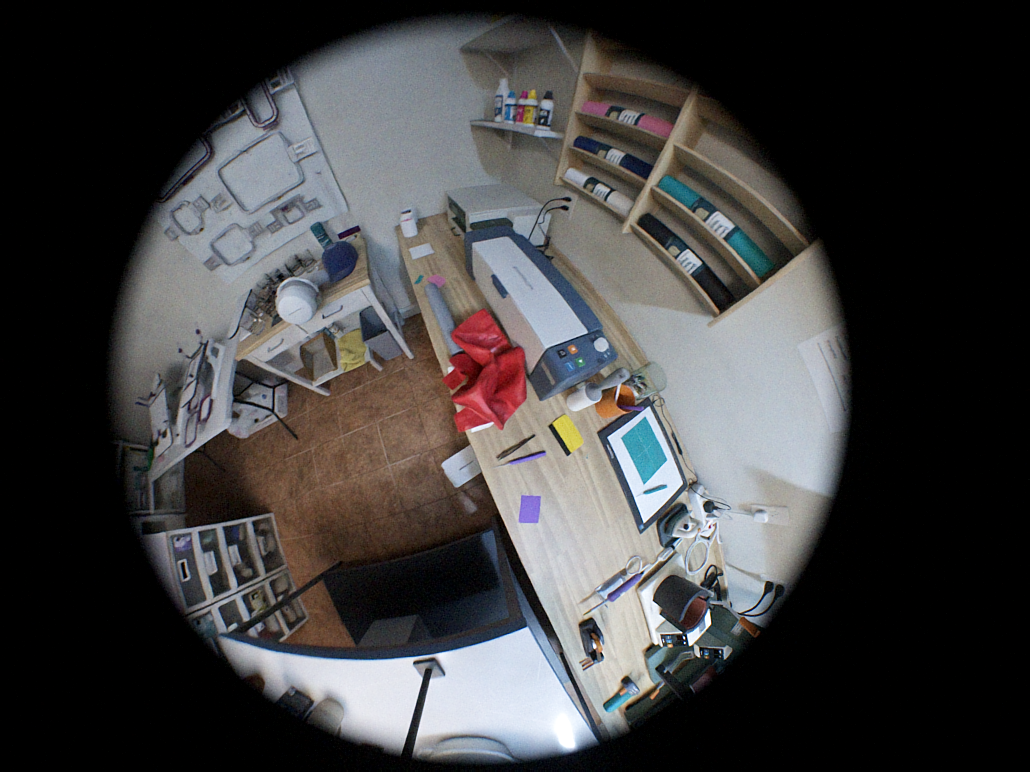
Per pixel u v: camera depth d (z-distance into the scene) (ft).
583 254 2.077
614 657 0.778
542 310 1.358
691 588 0.723
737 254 0.511
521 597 2.424
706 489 1.249
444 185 2.499
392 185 2.183
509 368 1.698
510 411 1.678
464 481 3.319
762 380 0.687
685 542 1.161
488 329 1.741
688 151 0.404
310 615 2.416
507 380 1.663
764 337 0.612
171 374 1.898
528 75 0.834
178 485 2.844
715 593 0.765
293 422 4.218
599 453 1.548
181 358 1.936
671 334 1.429
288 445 3.999
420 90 1.018
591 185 1.219
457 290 2.166
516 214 1.938
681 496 1.341
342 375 4.671
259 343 2.093
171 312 1.265
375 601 2.325
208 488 3.248
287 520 3.318
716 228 0.564
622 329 1.929
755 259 0.433
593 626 0.928
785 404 0.523
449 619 2.265
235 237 1.399
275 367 2.773
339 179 1.726
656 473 1.423
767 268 0.389
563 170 1.349
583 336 1.289
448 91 1.112
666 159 0.554
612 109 0.569
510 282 1.456
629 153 0.845
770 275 0.437
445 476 3.882
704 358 1.161
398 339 3.910
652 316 1.569
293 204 1.600
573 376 1.187
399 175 2.077
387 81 0.791
